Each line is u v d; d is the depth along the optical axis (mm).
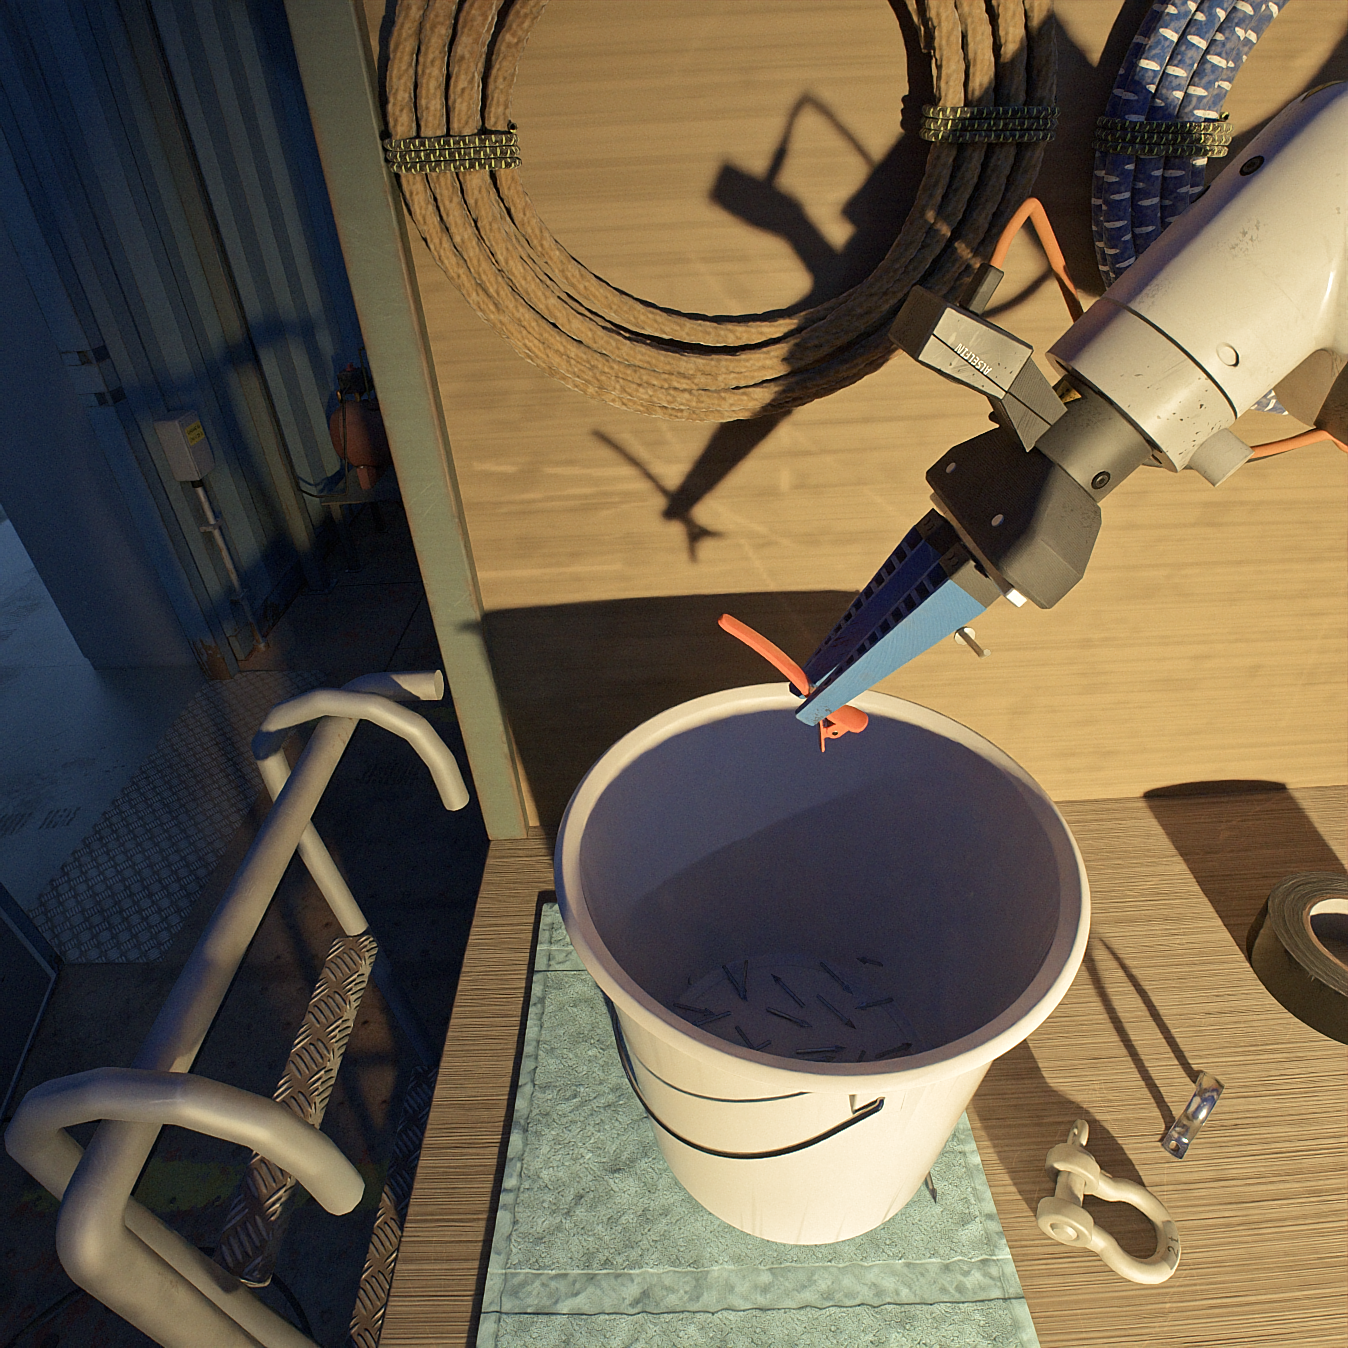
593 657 687
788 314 531
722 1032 602
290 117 3087
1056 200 493
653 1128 513
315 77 436
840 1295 462
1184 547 635
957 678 707
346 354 3600
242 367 2497
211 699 2396
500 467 588
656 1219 501
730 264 513
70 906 1745
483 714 697
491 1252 489
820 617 668
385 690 642
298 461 3063
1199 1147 521
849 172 484
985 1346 437
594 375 513
